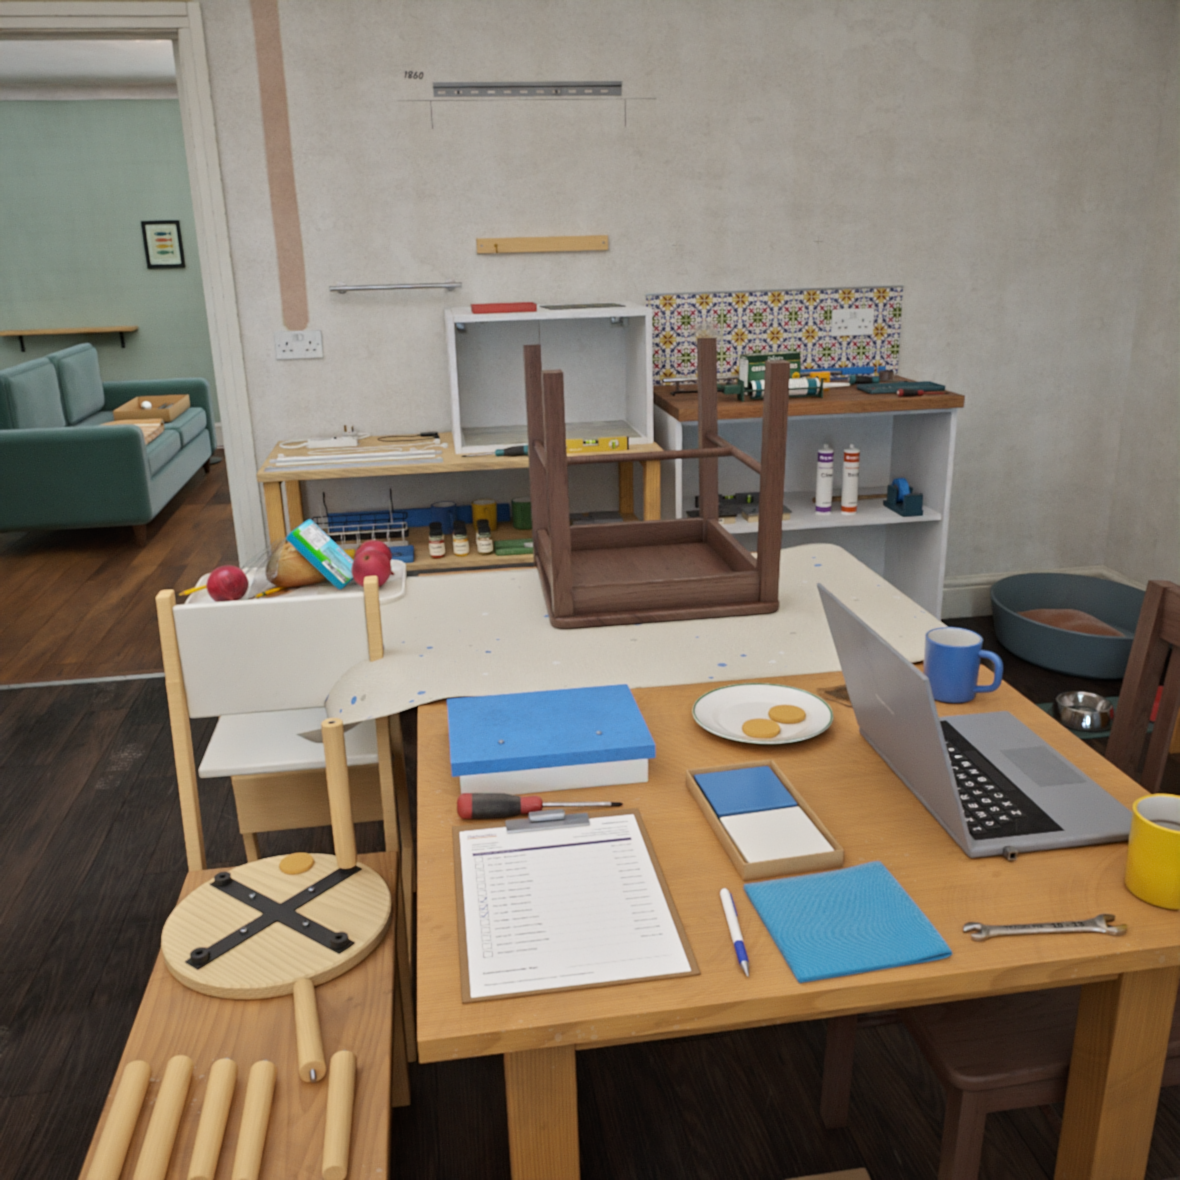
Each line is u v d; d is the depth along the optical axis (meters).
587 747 1.386
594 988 1.026
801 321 3.672
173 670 1.787
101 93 7.063
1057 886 1.164
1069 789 1.329
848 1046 1.755
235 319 3.388
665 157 3.451
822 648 1.826
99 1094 1.915
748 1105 1.857
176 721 1.802
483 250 3.437
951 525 4.000
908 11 3.427
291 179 3.305
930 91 3.513
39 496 5.084
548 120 3.365
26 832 2.771
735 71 3.404
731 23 3.359
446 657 1.826
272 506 3.091
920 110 3.526
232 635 1.801
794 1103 1.859
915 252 3.667
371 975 1.514
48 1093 1.920
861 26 3.420
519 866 1.219
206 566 4.971
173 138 7.221
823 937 1.078
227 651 1.808
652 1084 1.908
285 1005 1.459
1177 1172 1.705
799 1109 1.846
